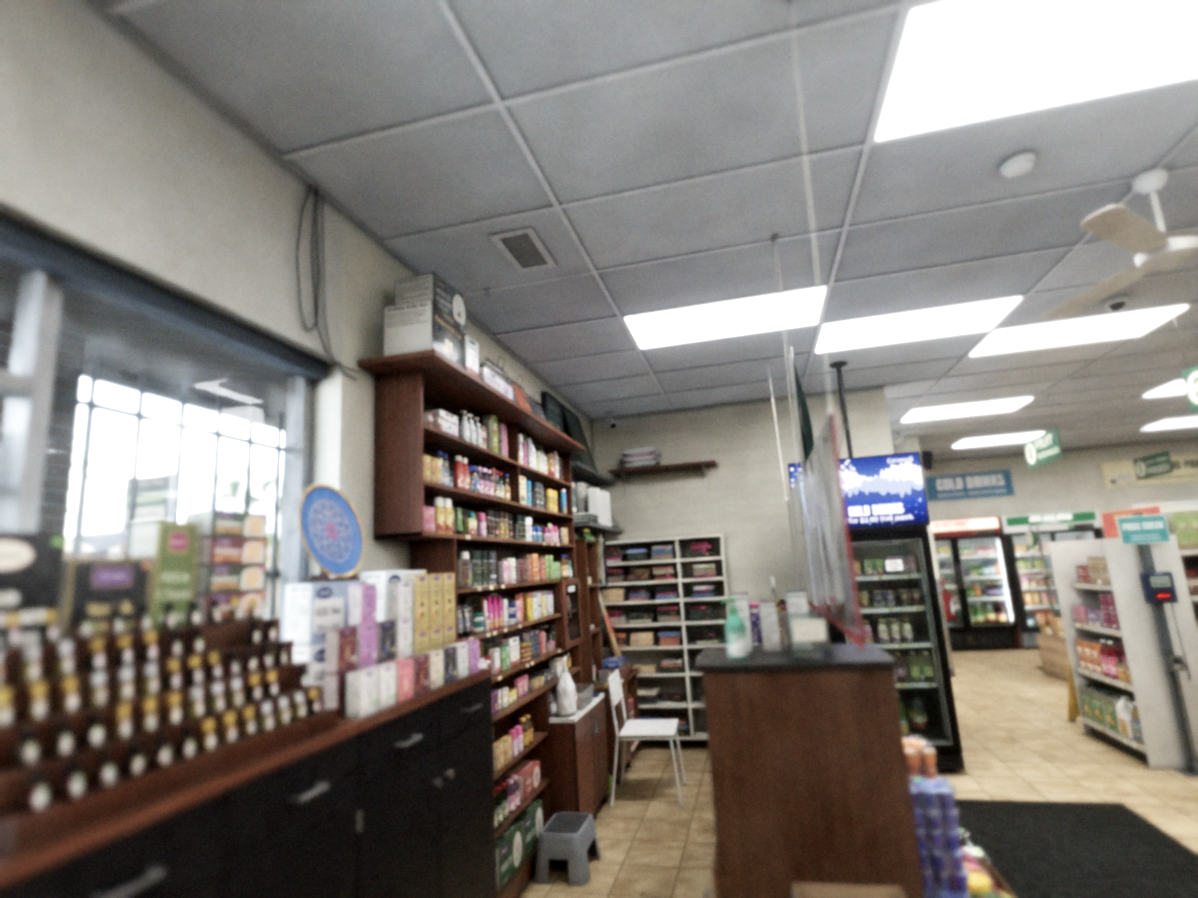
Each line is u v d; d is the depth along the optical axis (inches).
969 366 206.77
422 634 89.11
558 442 167.53
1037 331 175.47
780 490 225.93
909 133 89.12
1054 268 135.83
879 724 67.27
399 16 66.15
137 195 65.14
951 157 95.58
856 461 187.18
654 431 241.02
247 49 69.03
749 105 82.00
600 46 71.43
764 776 69.13
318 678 75.43
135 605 56.74
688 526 231.77
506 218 104.32
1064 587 205.69
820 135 88.87
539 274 124.72
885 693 67.63
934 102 83.22
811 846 66.89
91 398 67.10
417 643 87.57
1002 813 142.48
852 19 69.59
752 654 78.17
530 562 144.41
